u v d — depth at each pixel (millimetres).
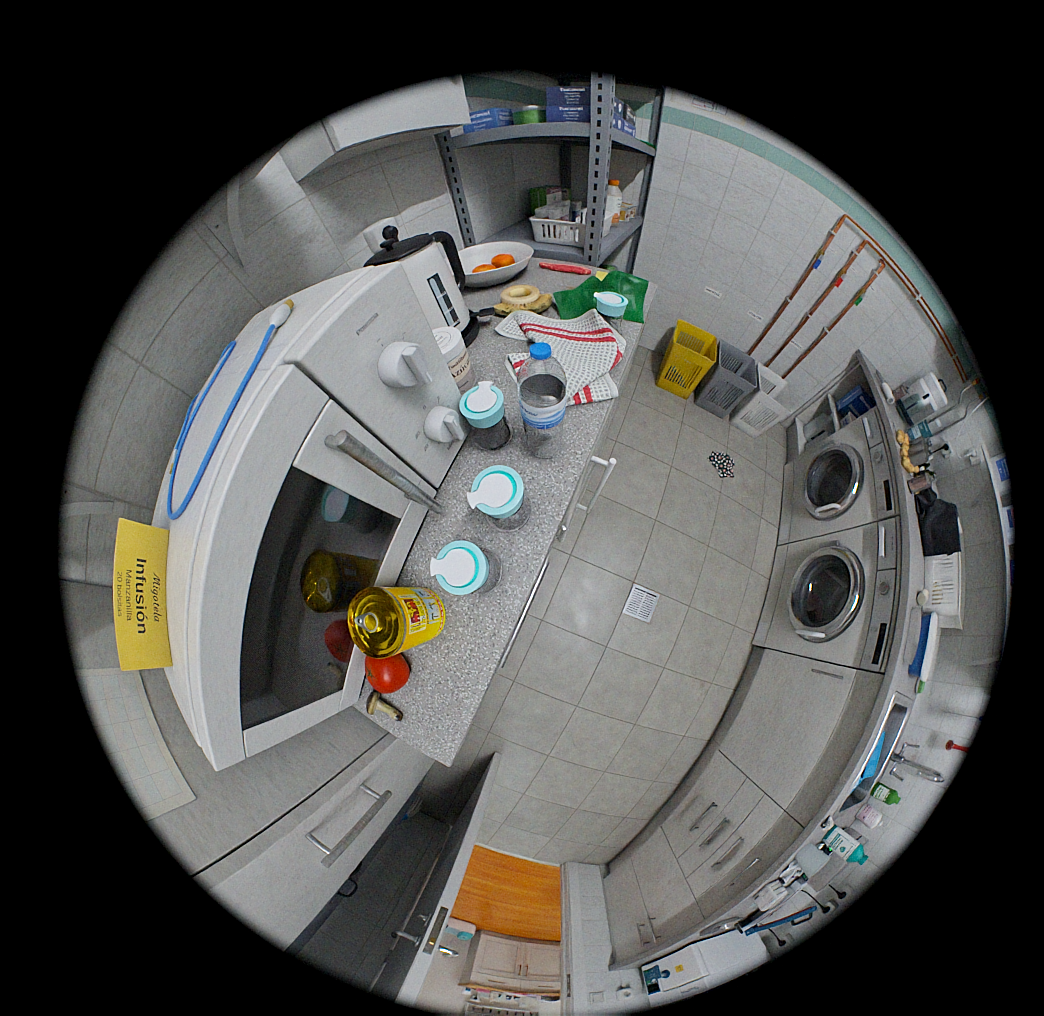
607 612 1195
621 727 1101
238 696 101
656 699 1113
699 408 1333
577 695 1142
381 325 133
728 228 379
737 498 1239
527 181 352
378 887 368
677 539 1226
